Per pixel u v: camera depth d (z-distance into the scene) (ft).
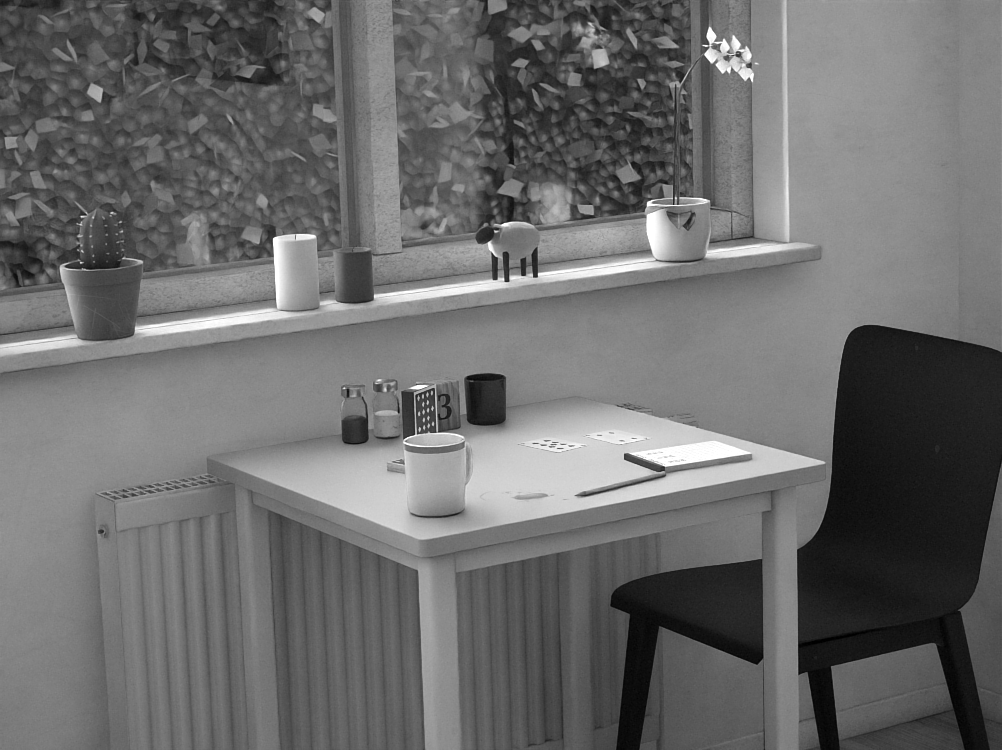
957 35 14.901
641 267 13.673
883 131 14.691
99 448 12.224
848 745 15.057
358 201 13.365
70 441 12.134
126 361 12.237
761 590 13.201
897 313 14.954
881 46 14.590
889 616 12.657
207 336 12.219
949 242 15.103
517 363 13.503
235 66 24.224
